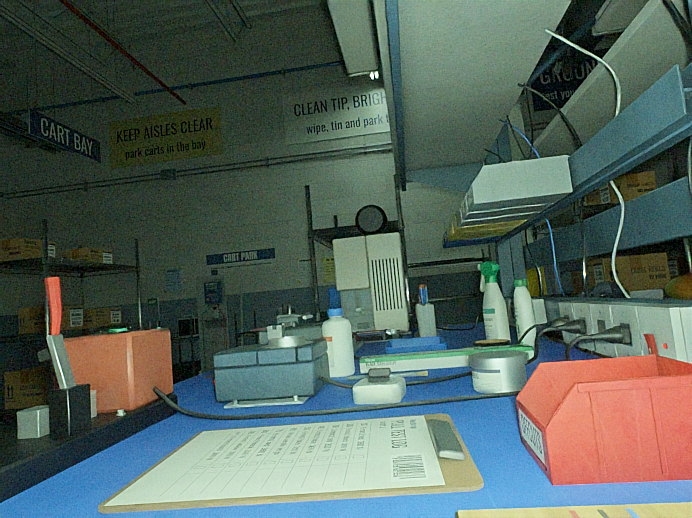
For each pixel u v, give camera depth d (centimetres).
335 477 40.5
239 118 585.2
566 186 93.3
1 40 586.3
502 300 125.1
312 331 108.5
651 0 82.0
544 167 94.3
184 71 600.6
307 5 566.5
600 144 79.1
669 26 87.7
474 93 124.5
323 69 576.1
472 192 96.4
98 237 596.8
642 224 92.1
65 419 53.0
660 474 34.8
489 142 168.0
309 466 43.8
